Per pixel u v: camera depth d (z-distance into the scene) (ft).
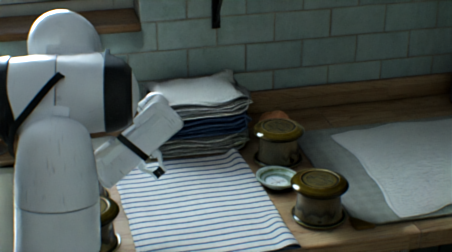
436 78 7.343
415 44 7.235
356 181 5.911
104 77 3.565
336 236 5.294
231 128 6.343
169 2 6.545
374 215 5.484
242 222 5.437
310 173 5.486
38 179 3.339
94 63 3.619
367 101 7.273
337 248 5.237
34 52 3.798
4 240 6.420
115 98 3.565
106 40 6.556
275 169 6.007
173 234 5.307
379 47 7.162
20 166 3.383
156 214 5.534
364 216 5.473
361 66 7.201
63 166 3.342
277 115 6.416
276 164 6.121
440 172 6.028
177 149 6.300
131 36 6.589
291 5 6.805
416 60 7.305
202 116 6.208
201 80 6.555
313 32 6.953
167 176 6.020
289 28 6.887
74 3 6.719
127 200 5.697
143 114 5.188
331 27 6.975
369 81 7.199
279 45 6.929
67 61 3.603
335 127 6.800
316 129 6.766
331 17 6.942
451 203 5.609
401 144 6.449
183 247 5.169
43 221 3.371
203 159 6.257
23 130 3.423
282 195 5.778
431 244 5.408
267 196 5.755
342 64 7.151
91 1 6.745
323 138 6.558
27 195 3.370
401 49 7.222
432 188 5.810
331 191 5.274
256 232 5.323
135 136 5.207
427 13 7.137
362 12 6.983
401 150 6.356
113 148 5.210
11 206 6.316
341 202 5.471
